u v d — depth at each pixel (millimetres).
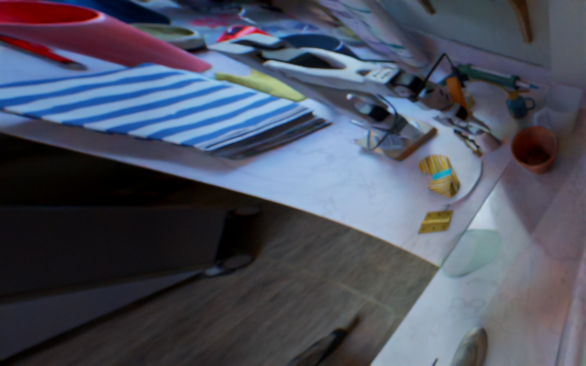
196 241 1132
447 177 435
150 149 508
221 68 655
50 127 535
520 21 478
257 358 1001
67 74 613
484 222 397
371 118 389
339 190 446
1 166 1266
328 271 1129
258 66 289
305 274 1132
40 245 982
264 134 501
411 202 425
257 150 497
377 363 307
